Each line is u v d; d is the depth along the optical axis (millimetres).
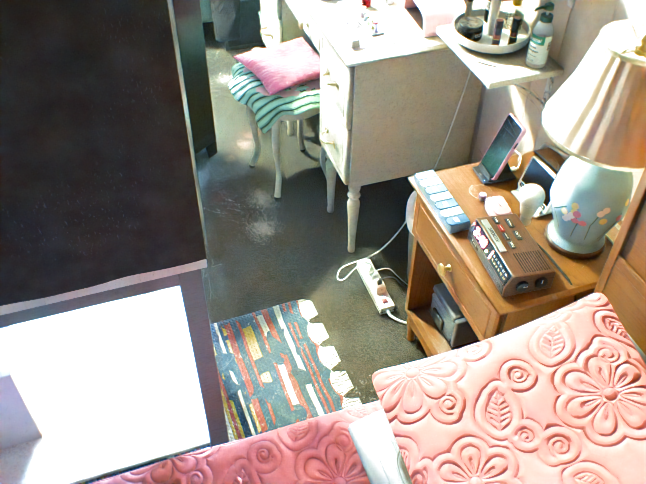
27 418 1592
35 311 1149
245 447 1252
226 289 2302
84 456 1624
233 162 2777
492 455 1078
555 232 1560
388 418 1202
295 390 2024
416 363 1237
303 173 2732
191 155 1112
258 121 2346
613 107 1249
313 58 2384
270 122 2332
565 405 1097
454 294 1673
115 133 960
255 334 2167
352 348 2137
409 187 2676
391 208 2591
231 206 2592
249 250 2431
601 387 1096
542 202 1551
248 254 2417
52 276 1088
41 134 924
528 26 1801
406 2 2053
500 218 1548
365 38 1959
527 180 1666
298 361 2096
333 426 1288
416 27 2001
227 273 2353
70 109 916
